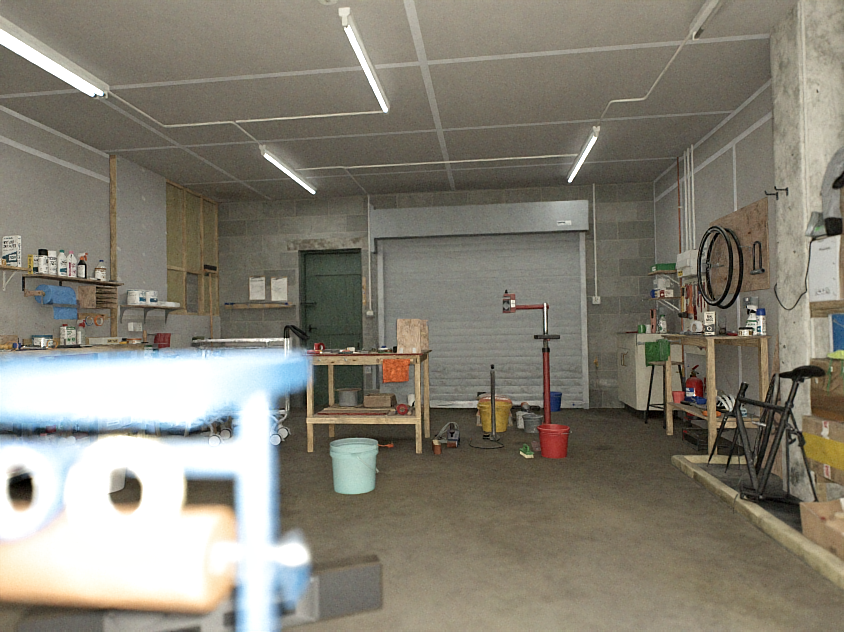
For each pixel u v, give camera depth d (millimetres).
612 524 2692
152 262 5699
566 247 6567
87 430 4523
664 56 3466
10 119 4109
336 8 2887
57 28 3030
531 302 6581
